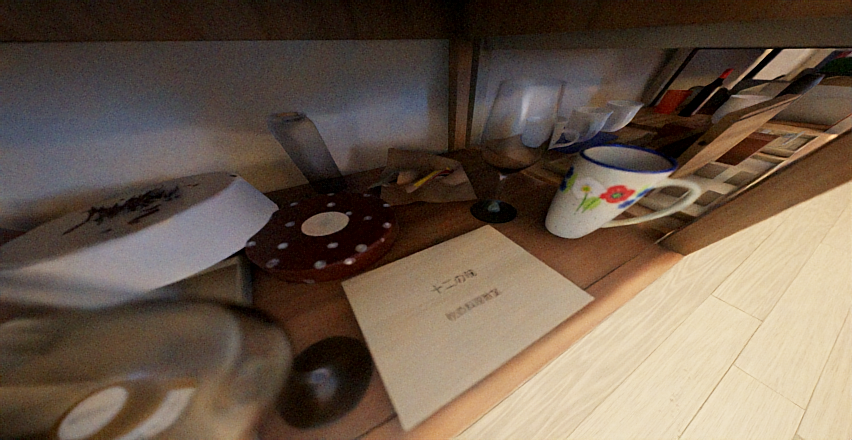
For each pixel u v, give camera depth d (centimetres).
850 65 92.0
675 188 38.3
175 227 21.6
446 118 57.4
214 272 27.5
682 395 47.5
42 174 31.8
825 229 87.9
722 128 27.8
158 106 32.2
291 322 22.7
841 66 93.5
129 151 34.3
